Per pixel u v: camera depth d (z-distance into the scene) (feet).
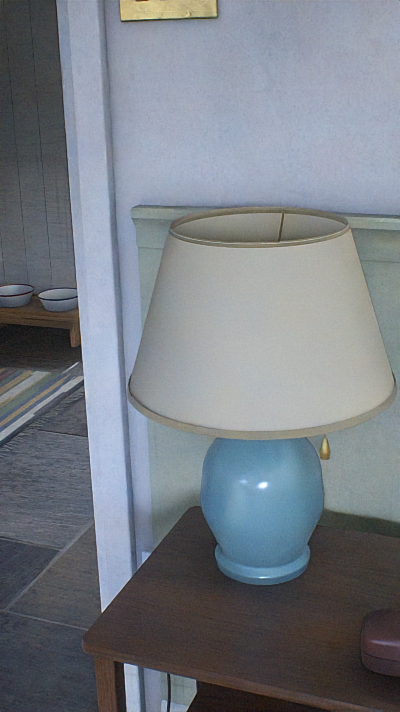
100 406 4.938
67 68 4.417
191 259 3.424
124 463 5.001
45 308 12.605
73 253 12.984
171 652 3.522
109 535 5.187
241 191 4.356
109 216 4.573
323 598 3.826
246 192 4.349
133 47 4.328
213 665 3.442
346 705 3.228
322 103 4.093
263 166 4.280
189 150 4.387
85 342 4.867
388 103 3.991
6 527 7.924
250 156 4.288
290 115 4.161
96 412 4.959
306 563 4.016
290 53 4.076
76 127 4.483
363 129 4.064
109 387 4.879
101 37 4.323
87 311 4.788
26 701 5.831
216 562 4.100
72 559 7.408
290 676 3.369
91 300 4.754
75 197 4.621
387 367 3.675
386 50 3.926
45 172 12.744
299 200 4.268
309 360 3.355
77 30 4.326
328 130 4.120
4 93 12.596
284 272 3.324
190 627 3.667
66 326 12.775
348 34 3.962
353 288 3.486
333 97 4.068
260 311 3.326
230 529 3.828
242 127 4.259
